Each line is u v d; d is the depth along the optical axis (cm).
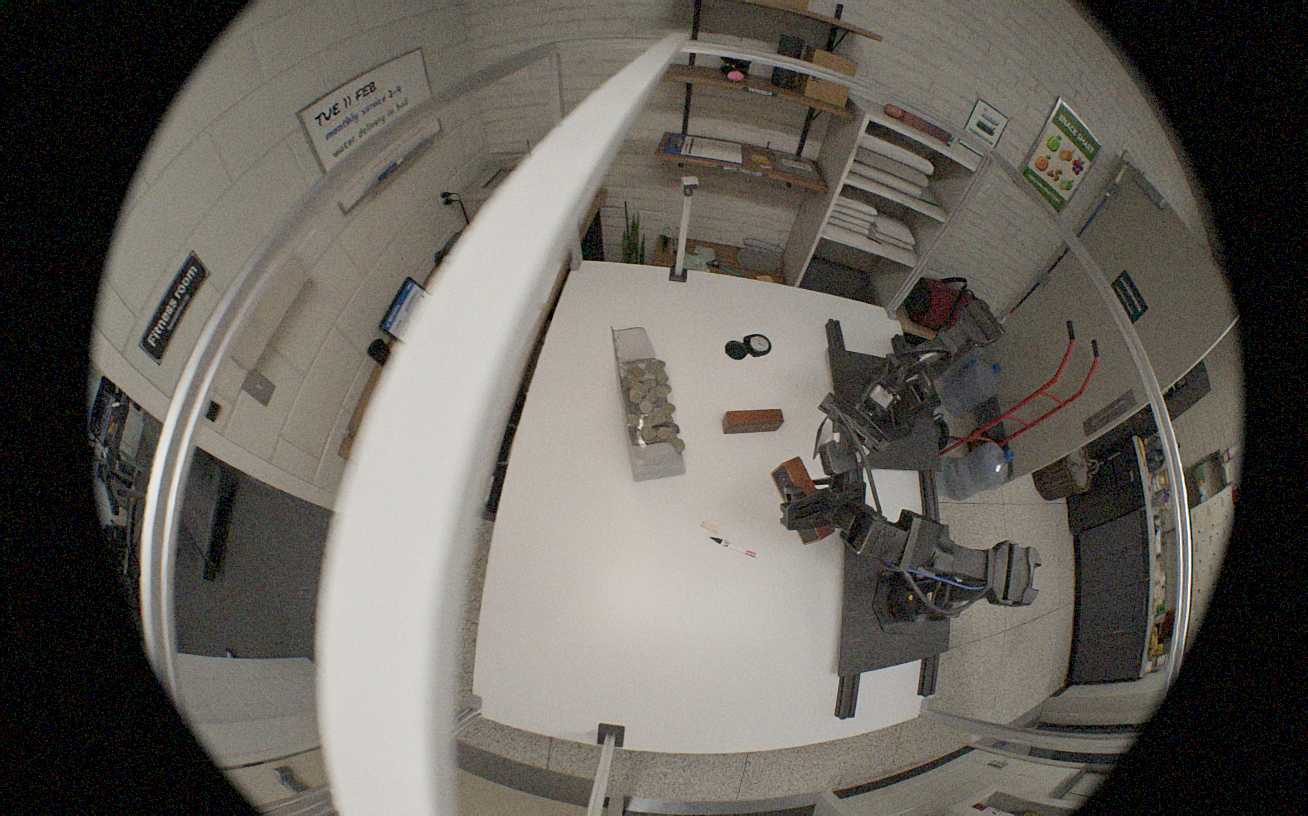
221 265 32.3
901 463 86.5
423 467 7.0
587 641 67.5
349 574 5.5
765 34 82.7
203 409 10.2
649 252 198.9
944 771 75.5
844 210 123.9
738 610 72.7
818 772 100.1
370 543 6.0
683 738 57.1
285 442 64.9
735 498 85.2
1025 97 55.7
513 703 57.9
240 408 46.7
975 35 45.8
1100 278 28.9
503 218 11.1
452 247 128.7
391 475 6.8
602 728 56.5
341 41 32.3
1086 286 93.4
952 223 77.5
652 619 71.0
